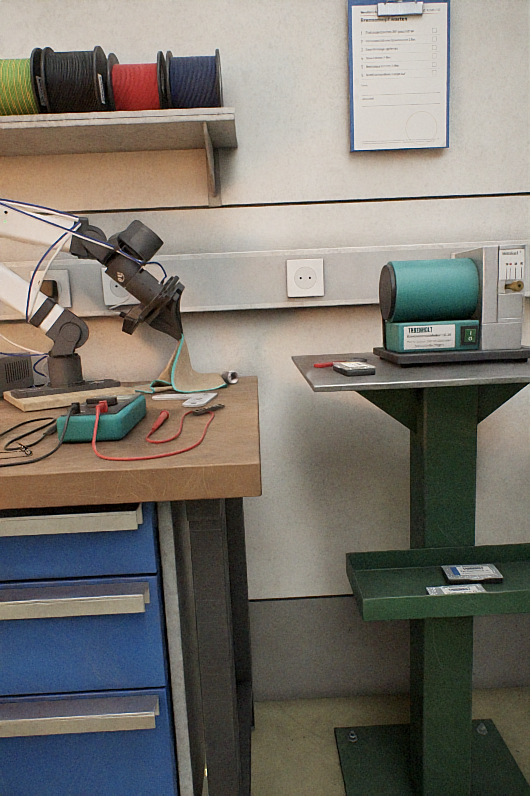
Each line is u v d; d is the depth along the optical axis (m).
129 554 0.645
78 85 1.064
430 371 0.879
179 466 0.589
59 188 1.266
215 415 0.856
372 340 1.342
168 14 1.212
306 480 1.396
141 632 0.662
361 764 1.265
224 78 1.236
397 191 1.286
